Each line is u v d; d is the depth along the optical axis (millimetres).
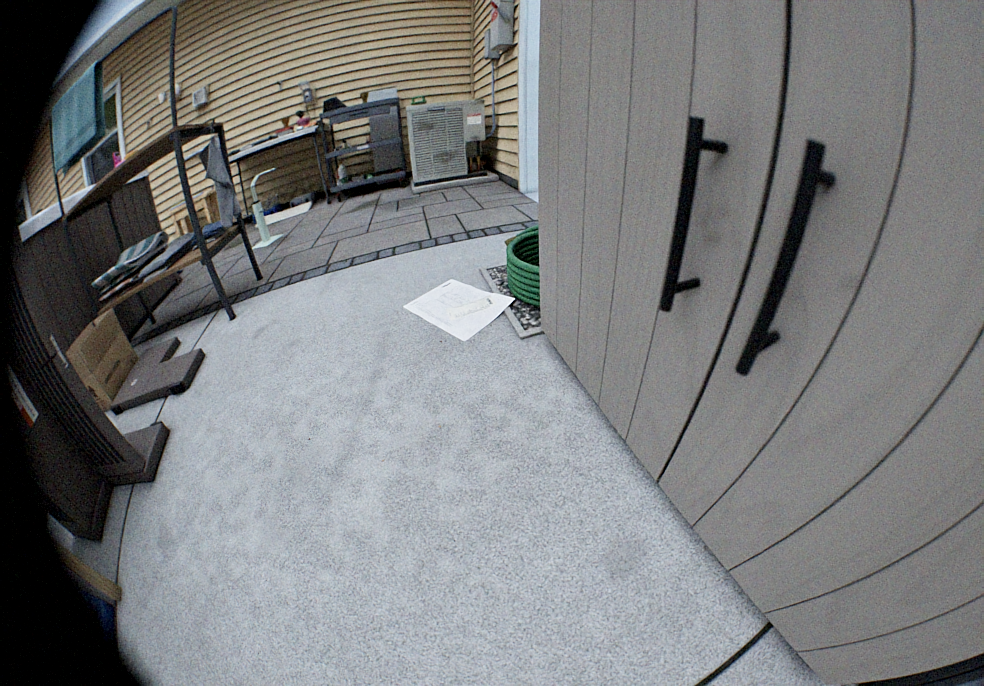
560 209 513
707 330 292
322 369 657
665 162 281
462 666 226
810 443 200
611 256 414
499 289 985
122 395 312
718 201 240
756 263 224
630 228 362
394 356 719
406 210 1826
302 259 1241
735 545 295
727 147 212
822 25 101
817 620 168
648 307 370
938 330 101
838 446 175
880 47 77
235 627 131
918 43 54
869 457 149
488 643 261
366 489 431
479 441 544
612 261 415
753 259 226
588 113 368
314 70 1828
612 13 257
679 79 227
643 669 232
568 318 597
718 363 287
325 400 579
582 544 396
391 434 535
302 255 1286
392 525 388
